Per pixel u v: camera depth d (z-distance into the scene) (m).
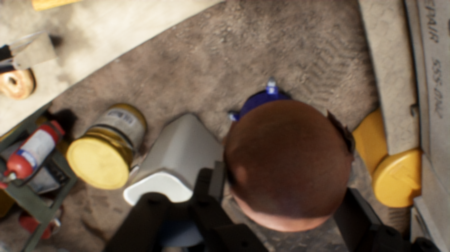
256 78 1.287
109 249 0.072
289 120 0.126
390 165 1.027
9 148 1.287
